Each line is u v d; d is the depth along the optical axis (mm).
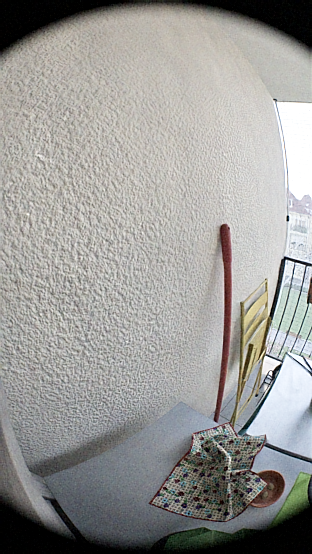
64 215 209
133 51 151
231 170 458
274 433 291
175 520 107
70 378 263
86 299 261
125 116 214
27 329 202
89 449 328
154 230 319
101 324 289
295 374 473
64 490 145
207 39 225
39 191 176
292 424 295
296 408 341
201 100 307
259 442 241
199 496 160
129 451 285
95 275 263
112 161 230
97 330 286
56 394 246
